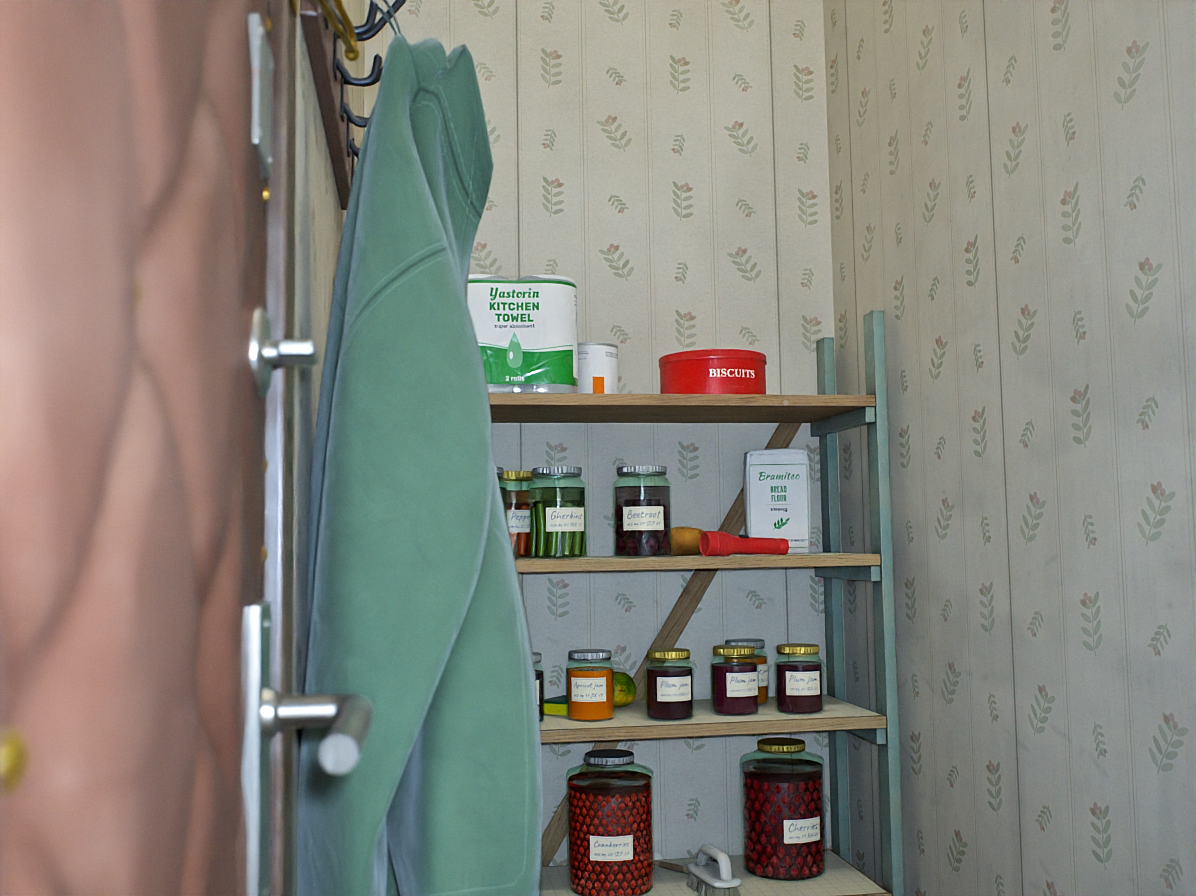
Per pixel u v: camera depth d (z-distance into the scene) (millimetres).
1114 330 1381
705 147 2291
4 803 251
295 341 617
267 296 708
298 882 883
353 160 1419
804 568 2252
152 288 380
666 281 2256
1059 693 1501
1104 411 1401
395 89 955
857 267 2181
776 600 2238
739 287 2279
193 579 394
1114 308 1380
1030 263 1569
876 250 2091
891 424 2028
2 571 230
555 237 2227
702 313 2262
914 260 1933
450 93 976
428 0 2226
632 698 2086
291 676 738
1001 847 1650
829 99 2324
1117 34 1371
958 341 1778
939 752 1845
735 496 2242
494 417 2069
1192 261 1241
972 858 1736
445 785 868
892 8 2016
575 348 2019
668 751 2180
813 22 2351
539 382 1976
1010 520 1624
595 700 1923
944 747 1828
